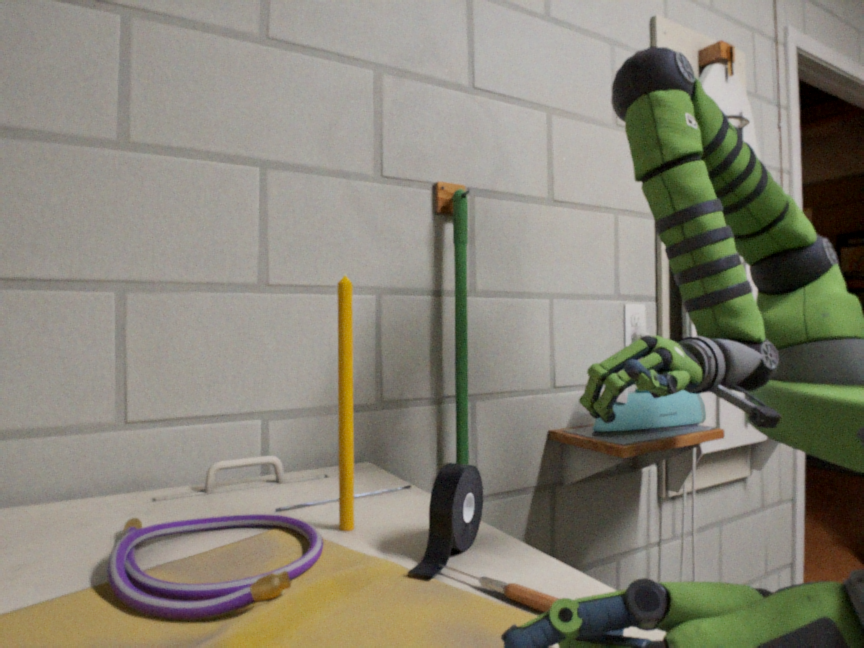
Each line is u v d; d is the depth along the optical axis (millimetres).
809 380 757
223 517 614
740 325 641
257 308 870
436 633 400
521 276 1134
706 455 1404
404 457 997
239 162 860
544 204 1168
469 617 422
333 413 932
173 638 391
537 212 1158
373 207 972
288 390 893
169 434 805
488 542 573
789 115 1653
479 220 1084
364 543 573
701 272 652
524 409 1133
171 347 807
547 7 1181
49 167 732
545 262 1167
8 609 428
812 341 779
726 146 734
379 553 547
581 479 1214
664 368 552
